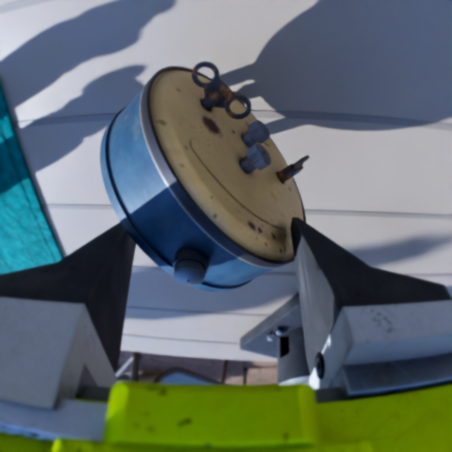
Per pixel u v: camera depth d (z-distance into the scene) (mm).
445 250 287
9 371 61
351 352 74
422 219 261
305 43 173
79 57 185
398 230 273
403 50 168
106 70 192
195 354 494
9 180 259
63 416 57
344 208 260
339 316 82
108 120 218
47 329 71
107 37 176
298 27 167
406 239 280
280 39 173
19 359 64
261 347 421
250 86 195
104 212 284
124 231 120
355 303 85
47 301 78
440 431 63
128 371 2339
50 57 185
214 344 461
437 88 181
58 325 72
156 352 503
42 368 63
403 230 273
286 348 411
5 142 230
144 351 506
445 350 78
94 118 217
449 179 229
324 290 95
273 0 157
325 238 119
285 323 369
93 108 212
